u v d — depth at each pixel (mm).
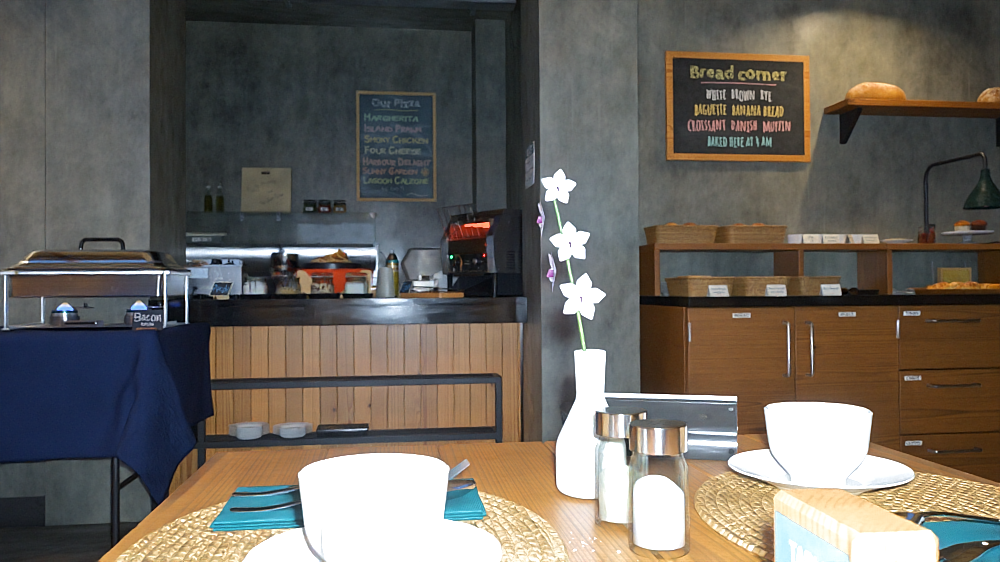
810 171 3791
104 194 3258
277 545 496
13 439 2452
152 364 2482
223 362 3477
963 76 3908
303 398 3523
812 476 670
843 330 3104
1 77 3209
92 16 3260
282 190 5839
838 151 3812
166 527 595
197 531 586
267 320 3313
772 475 714
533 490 720
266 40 5904
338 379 3428
